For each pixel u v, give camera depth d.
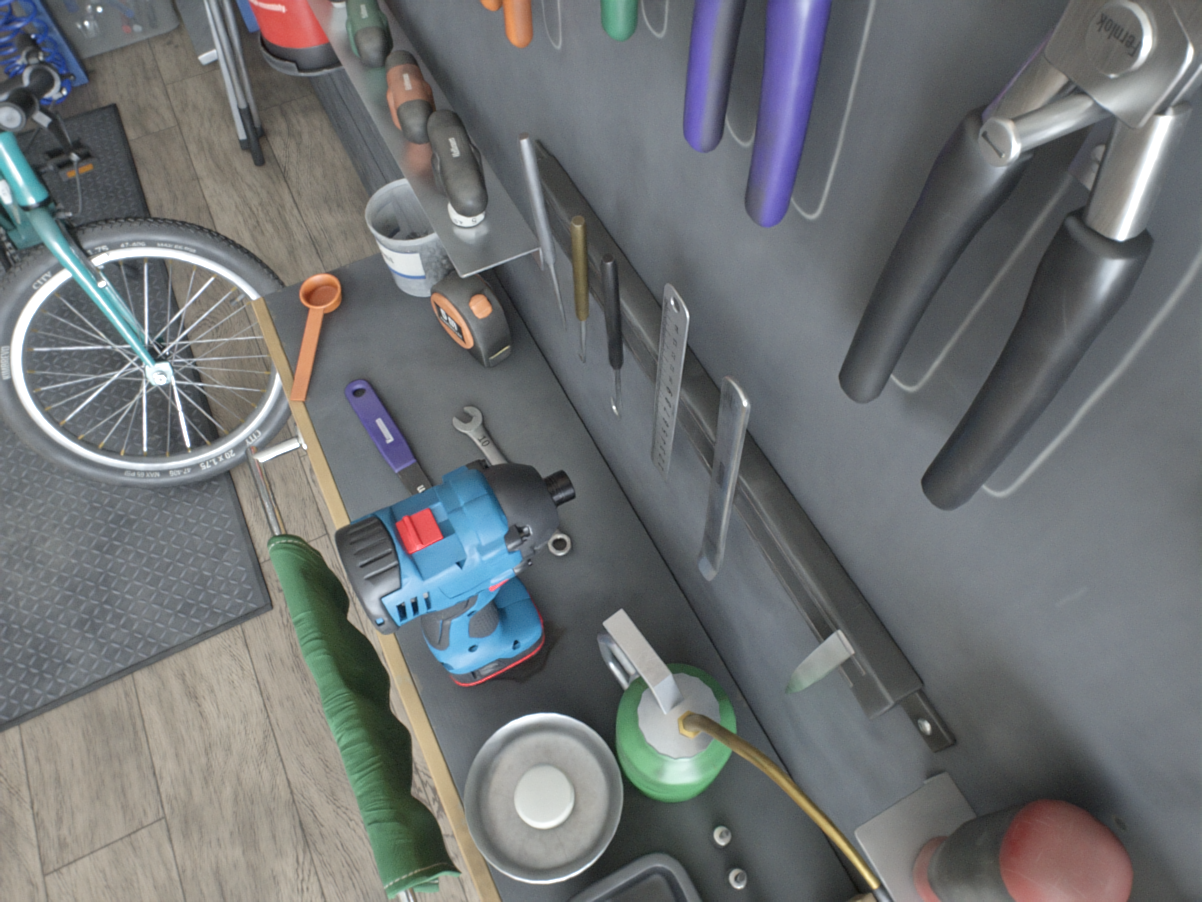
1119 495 0.182
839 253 0.243
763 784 0.531
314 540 1.483
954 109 0.179
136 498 1.522
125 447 1.577
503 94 0.492
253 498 1.526
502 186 0.588
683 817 0.522
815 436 0.306
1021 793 0.274
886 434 0.260
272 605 1.422
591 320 0.522
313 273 1.802
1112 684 0.209
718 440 0.341
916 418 0.242
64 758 1.294
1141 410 0.167
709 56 0.228
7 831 1.239
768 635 0.457
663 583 0.601
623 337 0.418
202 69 2.166
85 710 1.332
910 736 0.338
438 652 0.509
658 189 0.343
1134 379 0.165
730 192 0.288
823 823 0.331
